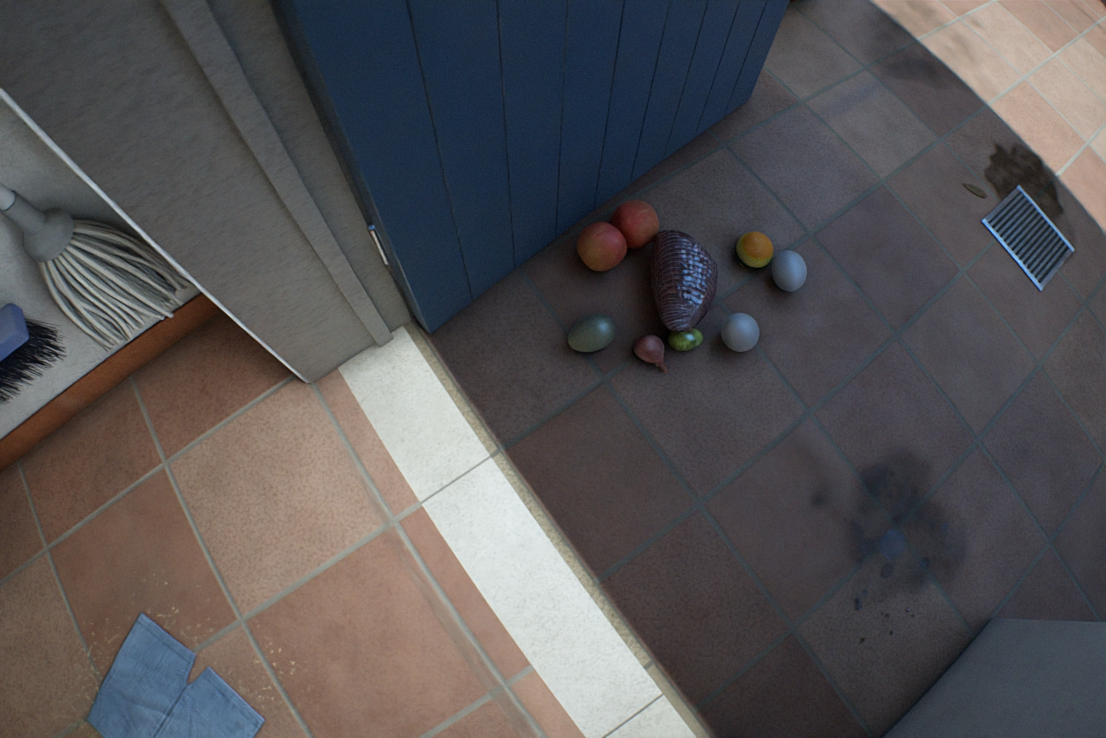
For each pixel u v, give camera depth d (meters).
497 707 0.801
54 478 0.888
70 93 0.344
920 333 1.013
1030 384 0.983
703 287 0.938
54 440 0.911
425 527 0.888
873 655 0.825
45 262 0.596
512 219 0.880
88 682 0.775
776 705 0.802
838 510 0.904
